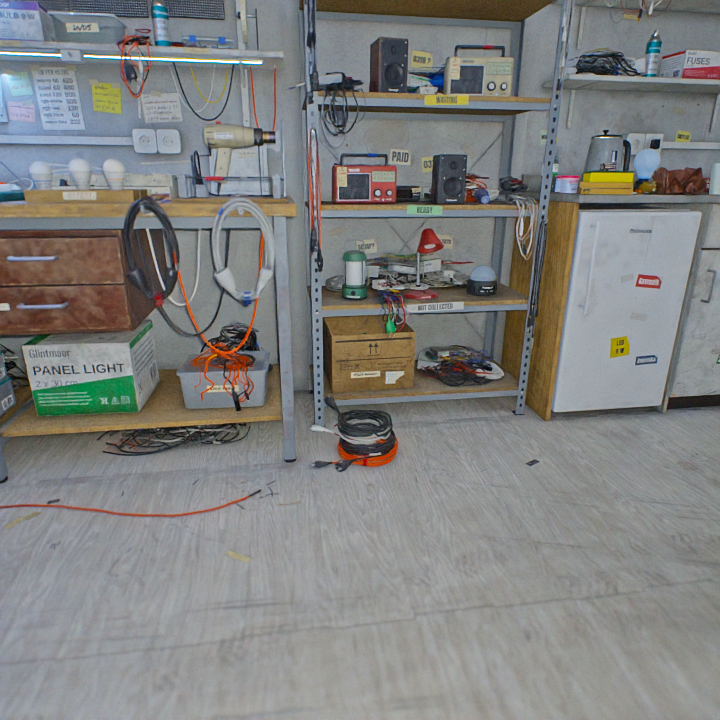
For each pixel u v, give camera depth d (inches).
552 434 80.47
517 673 41.50
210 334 90.48
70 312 59.79
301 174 84.21
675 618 46.81
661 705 39.05
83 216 56.38
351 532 57.91
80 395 70.27
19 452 74.25
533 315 79.89
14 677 40.91
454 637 44.73
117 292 59.86
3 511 61.16
